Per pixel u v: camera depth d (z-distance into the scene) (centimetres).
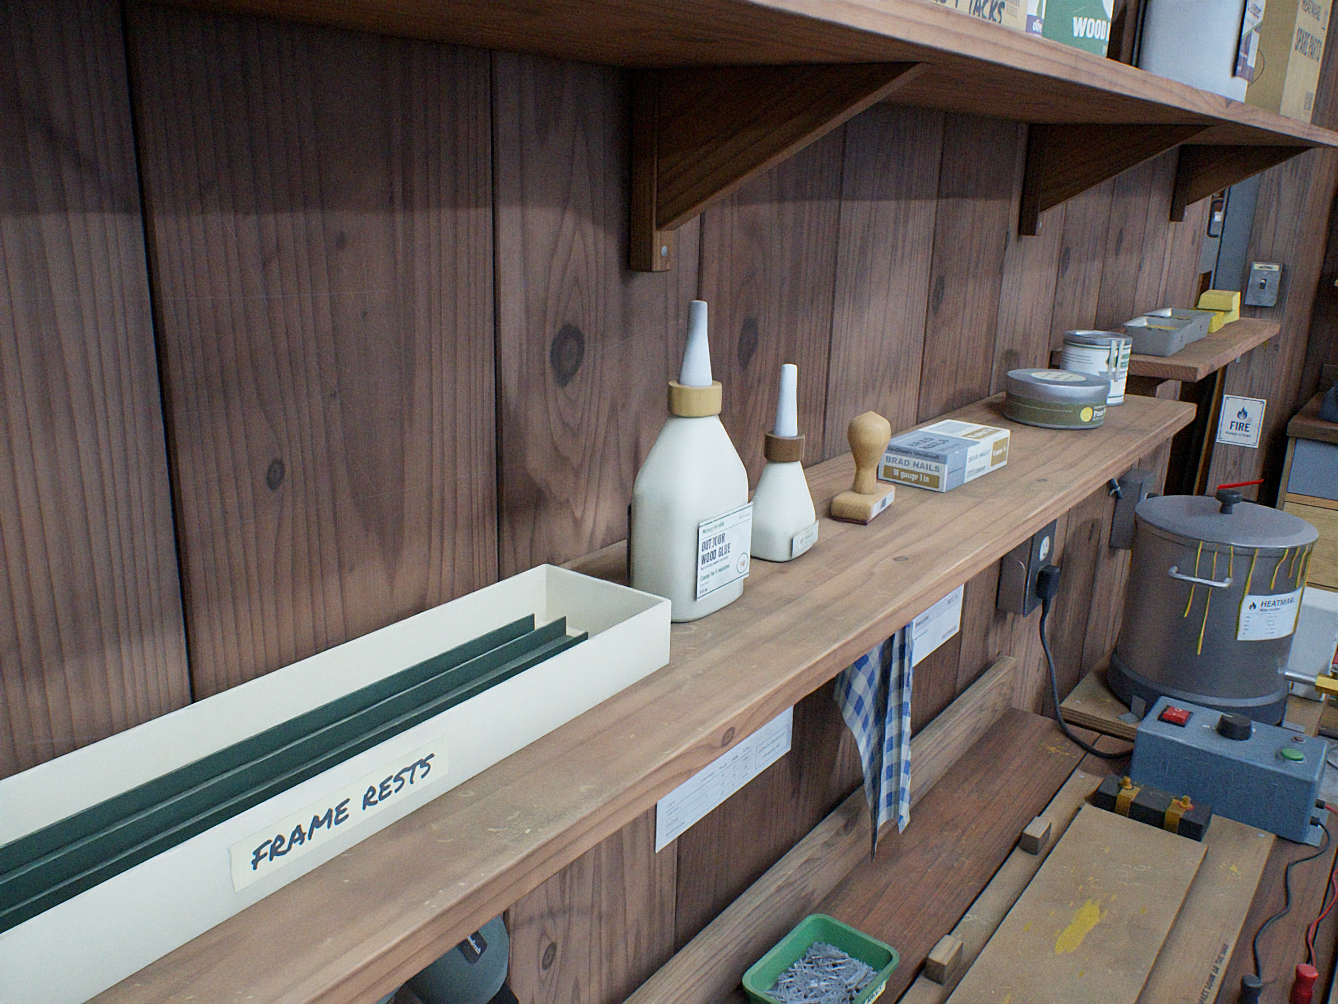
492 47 57.3
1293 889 113.8
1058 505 90.3
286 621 55.2
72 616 46.3
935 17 51.1
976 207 116.3
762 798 102.2
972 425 99.3
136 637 48.9
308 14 46.0
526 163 62.5
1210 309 175.5
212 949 36.0
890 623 66.1
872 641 64.4
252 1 42.5
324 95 51.2
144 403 47.1
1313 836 122.8
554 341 67.2
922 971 98.0
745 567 65.7
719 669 57.1
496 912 40.7
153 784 42.6
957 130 108.7
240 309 49.9
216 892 36.8
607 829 45.6
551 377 67.6
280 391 52.4
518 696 47.9
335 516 56.4
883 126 96.1
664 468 61.1
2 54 40.2
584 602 59.8
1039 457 102.1
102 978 33.9
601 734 50.3
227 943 36.3
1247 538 152.2
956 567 73.5
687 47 54.2
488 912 40.3
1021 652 161.8
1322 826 122.1
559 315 67.1
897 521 82.1
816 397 95.7
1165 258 186.3
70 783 40.6
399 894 39.0
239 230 49.1
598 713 52.2
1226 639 155.3
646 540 62.0
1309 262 329.2
